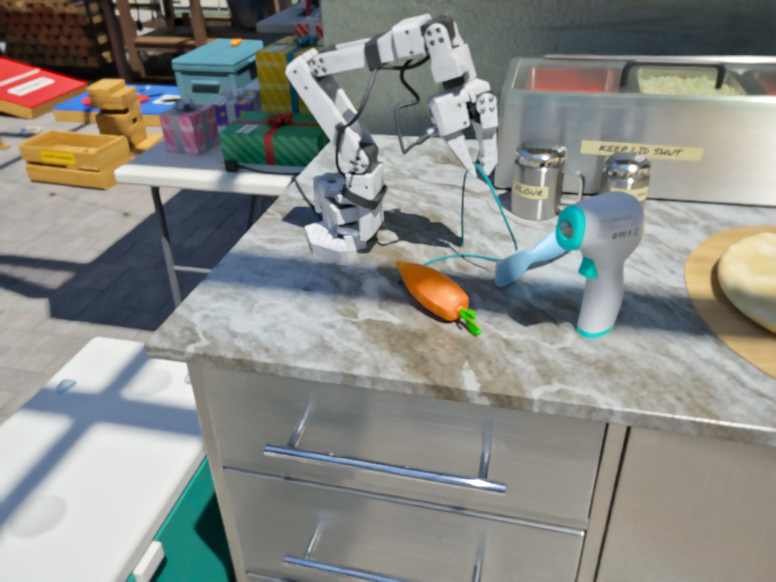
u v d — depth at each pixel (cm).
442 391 63.1
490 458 69.9
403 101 127.5
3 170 365.1
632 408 59.3
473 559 79.8
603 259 62.4
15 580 98.3
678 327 69.5
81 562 100.5
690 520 68.2
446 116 70.9
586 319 67.7
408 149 73.3
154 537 110.0
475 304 74.3
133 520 106.7
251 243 88.3
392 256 84.2
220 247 282.0
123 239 290.7
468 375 63.7
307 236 88.3
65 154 331.6
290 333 70.5
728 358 64.9
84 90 485.9
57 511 108.6
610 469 67.9
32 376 211.1
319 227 88.4
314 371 65.8
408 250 85.5
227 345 68.9
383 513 79.4
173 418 126.6
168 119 166.3
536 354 66.3
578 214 58.2
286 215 95.4
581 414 60.6
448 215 93.9
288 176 155.3
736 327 68.6
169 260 180.2
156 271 266.0
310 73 73.7
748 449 61.8
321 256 84.7
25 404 131.6
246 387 73.6
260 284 79.2
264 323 72.2
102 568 99.5
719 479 64.5
